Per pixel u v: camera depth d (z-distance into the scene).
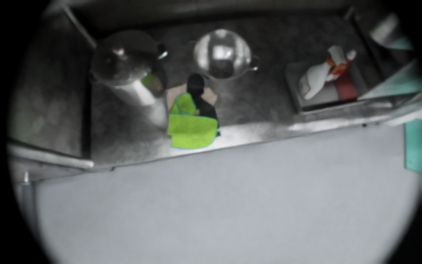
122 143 0.741
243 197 0.879
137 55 0.607
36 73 0.500
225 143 0.753
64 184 0.864
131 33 0.641
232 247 0.817
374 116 0.807
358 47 0.914
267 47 0.886
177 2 0.814
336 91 0.829
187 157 0.922
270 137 0.765
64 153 0.572
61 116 0.610
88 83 0.815
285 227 0.846
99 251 0.788
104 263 0.775
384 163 0.940
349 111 0.808
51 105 0.564
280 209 0.868
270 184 0.898
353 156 0.946
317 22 0.948
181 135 0.738
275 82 0.835
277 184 0.899
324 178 0.912
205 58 0.809
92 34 0.873
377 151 0.957
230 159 0.925
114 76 0.591
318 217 0.860
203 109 0.761
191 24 0.912
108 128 0.756
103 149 0.731
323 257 0.809
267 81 0.835
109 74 0.592
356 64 0.882
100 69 0.598
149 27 0.921
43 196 0.841
